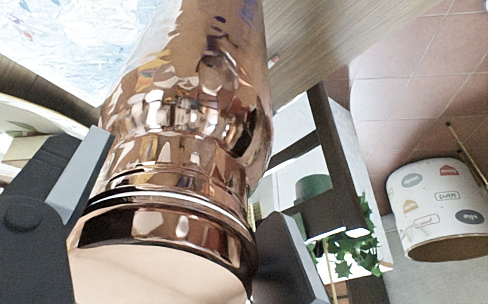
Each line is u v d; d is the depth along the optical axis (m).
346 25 0.411
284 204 0.999
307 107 1.401
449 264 2.361
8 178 0.702
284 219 0.112
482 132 1.870
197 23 0.147
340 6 0.391
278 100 0.518
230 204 0.099
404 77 1.515
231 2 0.178
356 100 1.631
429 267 2.440
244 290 0.091
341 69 1.466
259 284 0.105
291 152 0.708
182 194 0.088
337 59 0.454
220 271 0.084
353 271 1.279
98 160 0.079
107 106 0.124
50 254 0.052
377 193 2.466
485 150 2.018
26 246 0.051
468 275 2.265
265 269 0.106
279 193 1.008
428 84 1.555
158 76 0.117
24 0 0.380
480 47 1.393
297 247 0.101
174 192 0.087
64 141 0.084
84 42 0.424
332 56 0.450
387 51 1.392
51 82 0.481
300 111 1.343
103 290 0.091
